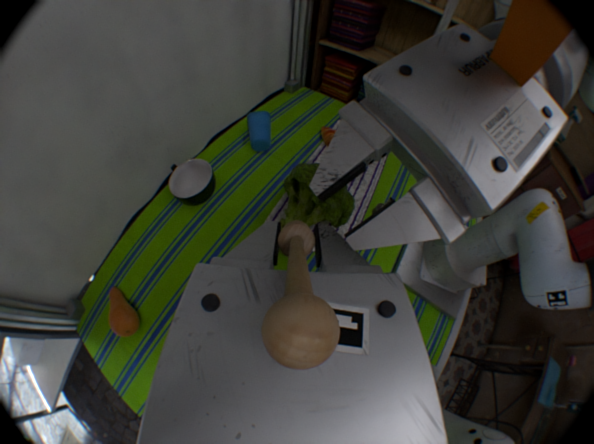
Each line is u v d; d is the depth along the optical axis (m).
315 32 0.891
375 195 0.447
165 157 0.399
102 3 0.075
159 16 0.161
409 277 0.355
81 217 0.250
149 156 0.356
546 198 0.123
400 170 0.487
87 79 0.143
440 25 0.209
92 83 0.155
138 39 0.166
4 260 0.097
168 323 0.310
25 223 0.133
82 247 0.272
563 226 0.098
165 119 0.329
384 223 0.080
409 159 0.081
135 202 0.377
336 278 0.067
